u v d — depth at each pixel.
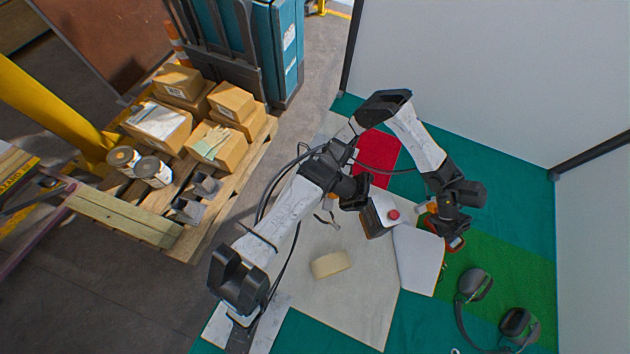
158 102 1.540
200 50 1.562
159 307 1.358
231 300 0.380
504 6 0.666
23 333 1.255
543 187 1.016
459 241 0.839
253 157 1.686
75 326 1.287
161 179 1.454
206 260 1.488
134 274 1.420
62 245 1.454
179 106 1.615
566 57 0.705
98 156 1.620
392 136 1.066
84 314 1.314
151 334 1.300
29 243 1.298
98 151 1.588
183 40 1.542
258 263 0.351
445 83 0.921
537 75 0.773
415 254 0.781
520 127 0.946
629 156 0.785
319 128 1.050
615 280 0.684
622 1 0.573
